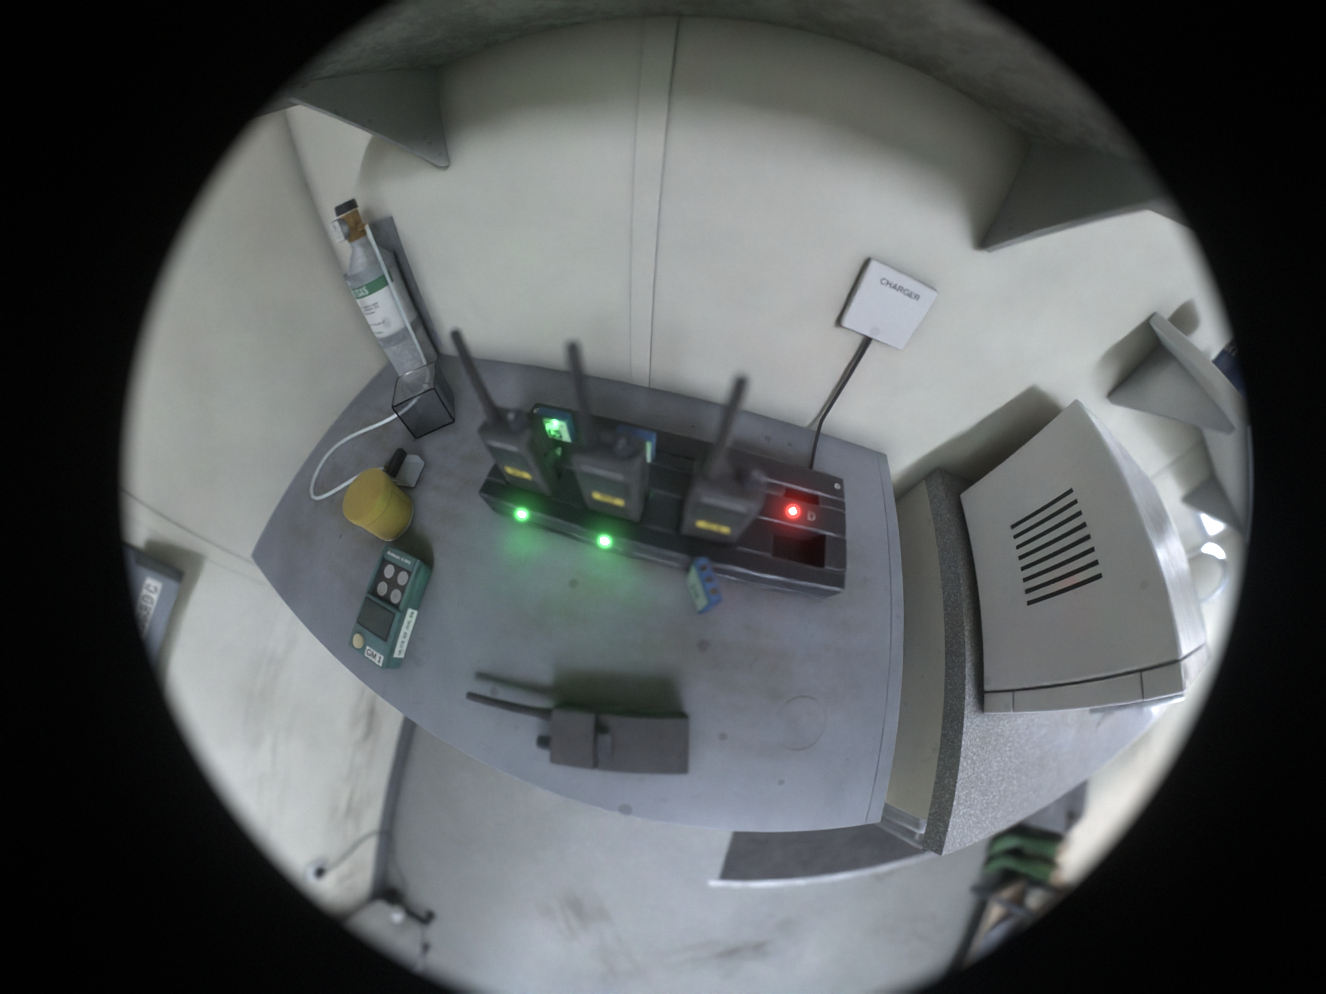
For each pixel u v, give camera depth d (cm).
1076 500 19.0
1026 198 10.3
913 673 36.3
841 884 49.6
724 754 23.3
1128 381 15.8
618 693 25.8
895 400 38.3
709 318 36.3
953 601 34.2
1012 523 28.7
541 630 28.1
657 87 14.1
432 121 13.6
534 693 24.5
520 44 9.0
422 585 26.8
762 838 65.5
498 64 10.4
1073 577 17.4
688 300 34.7
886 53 6.9
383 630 21.4
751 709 26.1
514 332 43.5
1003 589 27.4
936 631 35.4
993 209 14.2
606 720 21.6
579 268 33.0
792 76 11.6
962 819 15.2
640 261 31.0
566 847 57.5
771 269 29.0
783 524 32.7
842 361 36.2
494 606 28.5
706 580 26.1
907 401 37.7
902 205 18.5
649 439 31.9
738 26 8.3
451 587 28.5
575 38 9.4
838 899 44.9
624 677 26.8
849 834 63.9
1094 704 9.2
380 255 25.9
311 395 34.8
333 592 23.9
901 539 52.0
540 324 41.5
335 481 32.0
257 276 14.8
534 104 15.2
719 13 7.1
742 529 27.2
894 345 30.5
